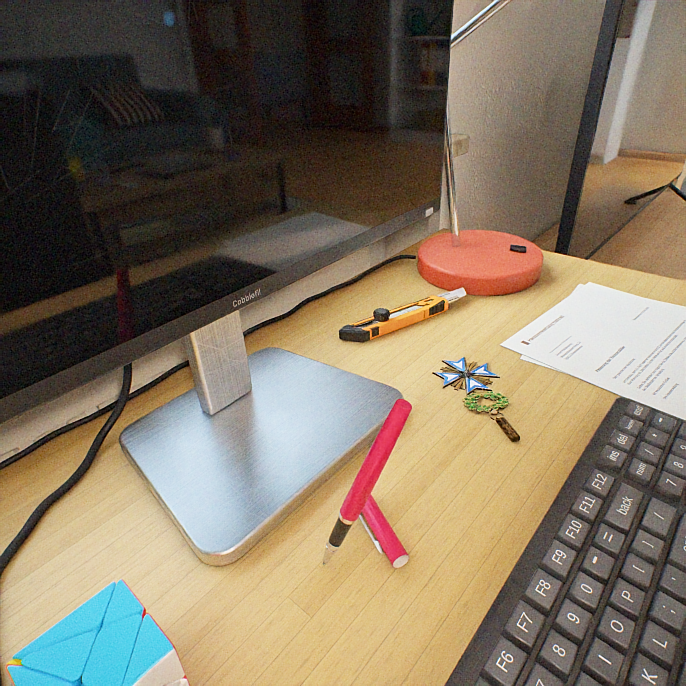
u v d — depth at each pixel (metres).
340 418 0.445
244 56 0.310
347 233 0.439
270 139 0.345
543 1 0.993
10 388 0.270
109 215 0.279
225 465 0.403
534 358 0.532
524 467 0.408
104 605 0.265
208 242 0.333
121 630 0.254
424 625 0.306
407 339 0.576
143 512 0.385
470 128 0.942
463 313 0.621
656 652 0.270
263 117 0.335
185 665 0.293
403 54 0.419
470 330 0.587
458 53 0.837
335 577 0.334
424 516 0.372
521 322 0.598
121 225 0.286
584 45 1.210
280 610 0.317
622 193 1.090
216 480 0.390
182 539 0.364
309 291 0.770
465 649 0.277
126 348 0.314
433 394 0.491
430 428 0.450
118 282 0.296
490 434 0.441
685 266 1.163
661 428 0.408
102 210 0.276
